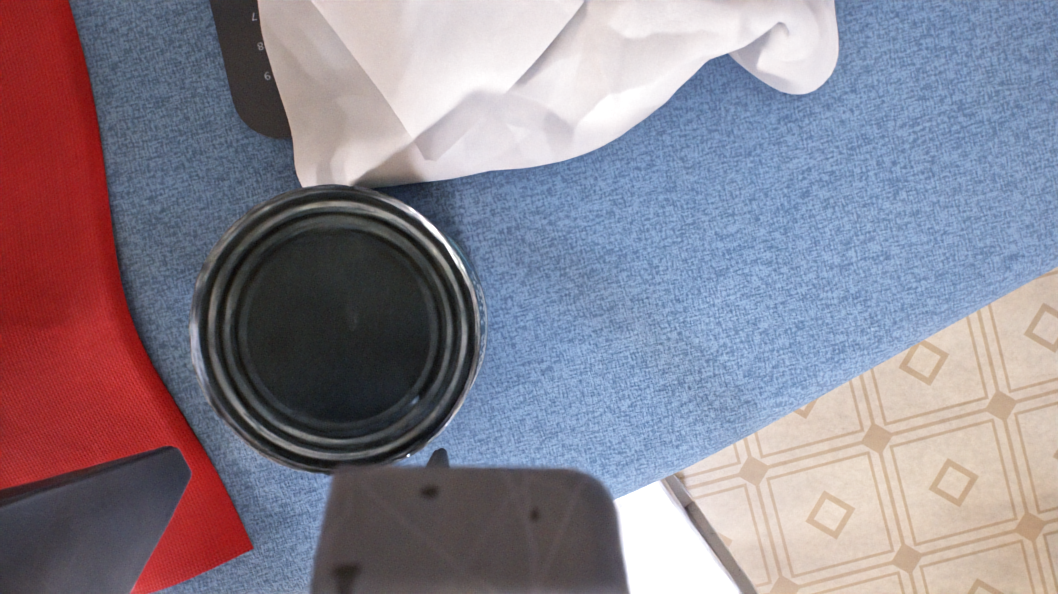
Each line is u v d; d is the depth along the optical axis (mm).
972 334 1060
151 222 204
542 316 205
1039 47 200
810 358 205
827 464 1072
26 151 203
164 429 206
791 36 150
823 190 202
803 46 157
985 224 202
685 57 149
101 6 201
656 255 204
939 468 1071
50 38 201
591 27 159
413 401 176
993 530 1075
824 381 206
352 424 177
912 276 203
